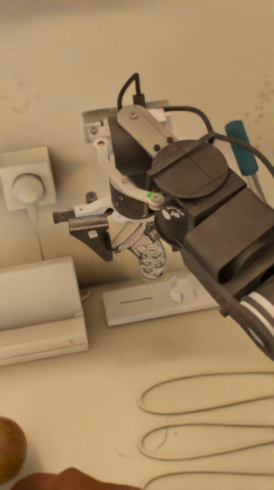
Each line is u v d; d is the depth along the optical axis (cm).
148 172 64.4
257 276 62.0
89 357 101.6
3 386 98.8
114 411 92.7
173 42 97.7
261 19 97.7
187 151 65.2
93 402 94.5
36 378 99.4
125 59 98.0
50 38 95.3
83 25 95.1
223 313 64.0
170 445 87.2
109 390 95.9
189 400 92.8
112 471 85.2
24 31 94.5
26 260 111.6
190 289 109.3
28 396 96.7
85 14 94.4
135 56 98.0
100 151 68.4
